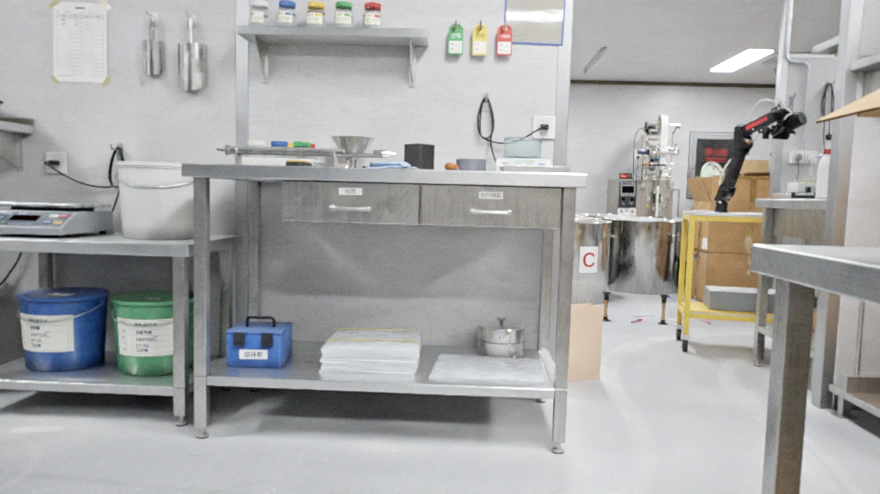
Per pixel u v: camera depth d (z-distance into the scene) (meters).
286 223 2.622
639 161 9.423
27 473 1.823
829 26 6.172
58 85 2.615
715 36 6.662
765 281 3.201
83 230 2.339
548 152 2.557
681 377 3.001
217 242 2.378
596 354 2.923
